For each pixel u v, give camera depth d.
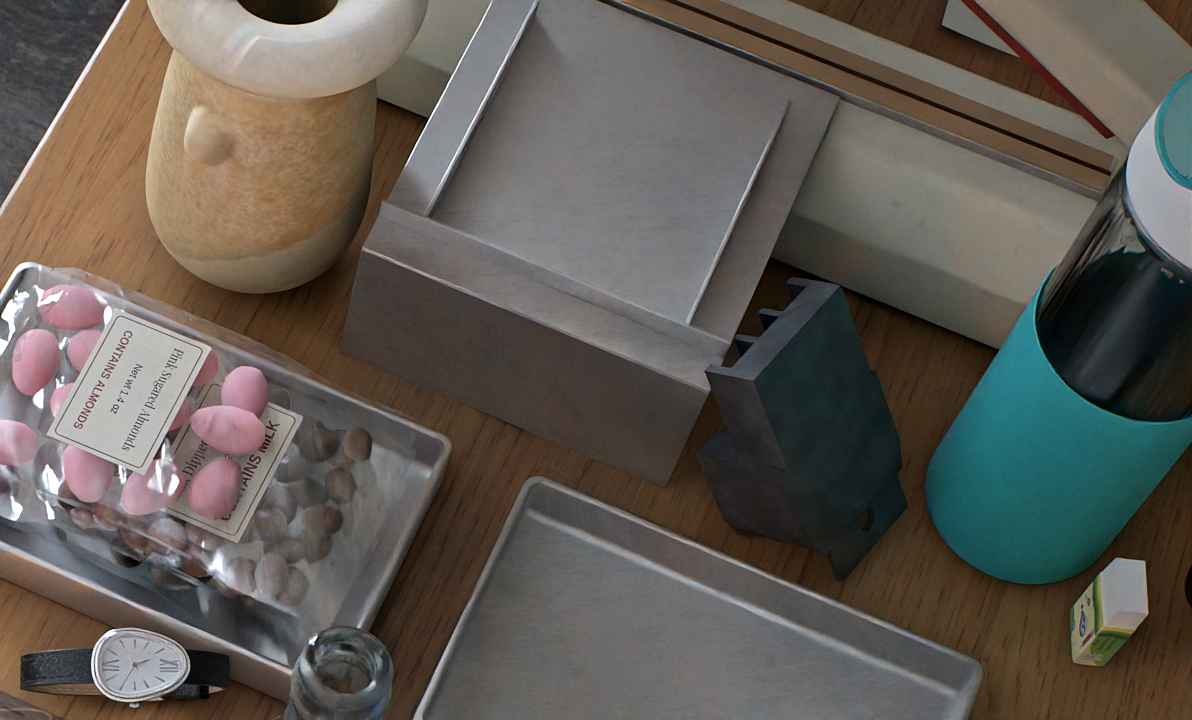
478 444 1.024
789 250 1.049
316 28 0.899
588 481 1.020
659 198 0.990
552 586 0.996
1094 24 0.936
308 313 1.044
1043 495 0.952
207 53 0.896
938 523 1.010
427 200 0.984
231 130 0.942
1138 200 0.833
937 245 1.018
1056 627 1.005
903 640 0.974
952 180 1.008
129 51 1.092
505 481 1.018
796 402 0.954
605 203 0.988
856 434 0.981
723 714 0.978
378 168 1.075
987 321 1.034
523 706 0.974
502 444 1.025
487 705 0.974
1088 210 1.006
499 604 0.991
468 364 1.007
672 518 1.015
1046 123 1.022
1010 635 1.003
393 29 0.901
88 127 1.075
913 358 1.052
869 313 1.059
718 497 0.998
